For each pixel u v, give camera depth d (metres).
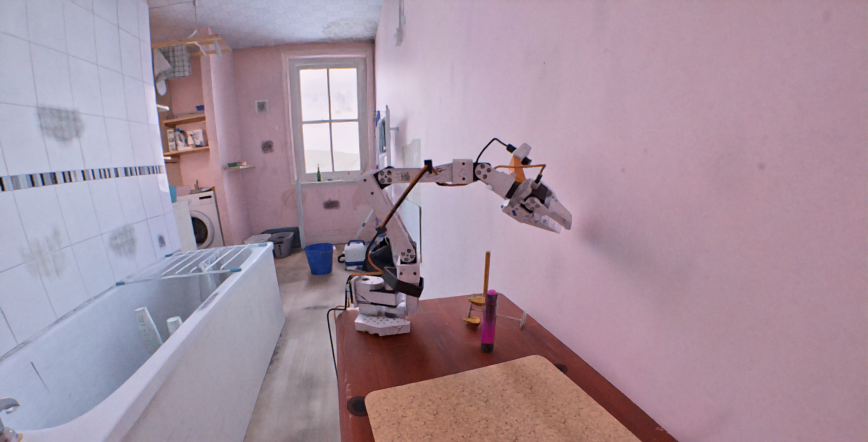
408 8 1.392
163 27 2.099
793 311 0.184
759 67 0.174
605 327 0.422
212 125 2.708
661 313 0.325
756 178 0.201
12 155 0.661
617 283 0.392
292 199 3.859
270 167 3.637
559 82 0.439
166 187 1.708
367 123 3.780
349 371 0.416
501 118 0.648
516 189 0.437
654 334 0.337
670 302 0.311
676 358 0.307
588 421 0.319
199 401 0.872
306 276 3.007
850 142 0.127
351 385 0.389
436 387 0.382
